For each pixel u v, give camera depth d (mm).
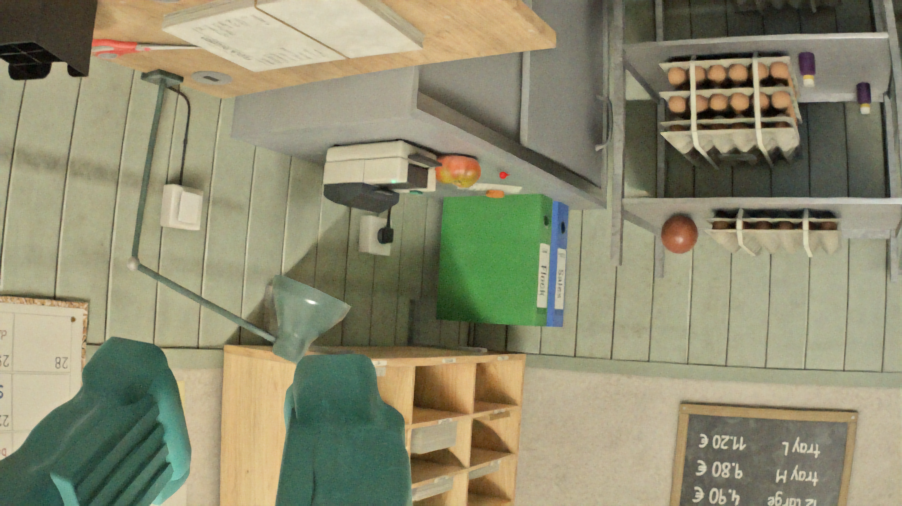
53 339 1033
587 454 1963
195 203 1255
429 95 1270
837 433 1602
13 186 976
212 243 1347
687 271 1873
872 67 1436
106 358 133
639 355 1919
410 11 903
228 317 1125
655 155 1951
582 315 2017
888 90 1550
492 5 867
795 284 1716
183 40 1023
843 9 1686
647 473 1867
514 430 1862
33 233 1011
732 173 1834
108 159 1136
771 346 1733
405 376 1451
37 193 1016
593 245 2021
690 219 1604
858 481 1561
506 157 1442
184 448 144
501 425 1883
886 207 1283
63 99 1049
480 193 1854
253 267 1443
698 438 1797
